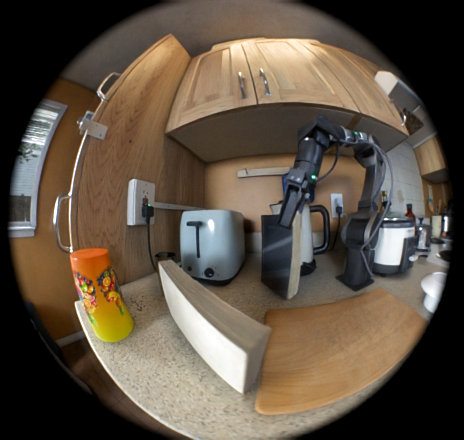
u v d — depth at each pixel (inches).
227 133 16.30
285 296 8.52
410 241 3.25
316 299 7.46
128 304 6.43
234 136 17.12
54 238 11.30
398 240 4.68
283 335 4.41
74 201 4.83
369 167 8.18
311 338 3.63
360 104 5.75
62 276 11.70
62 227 14.86
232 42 11.77
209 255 11.65
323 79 7.18
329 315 4.75
